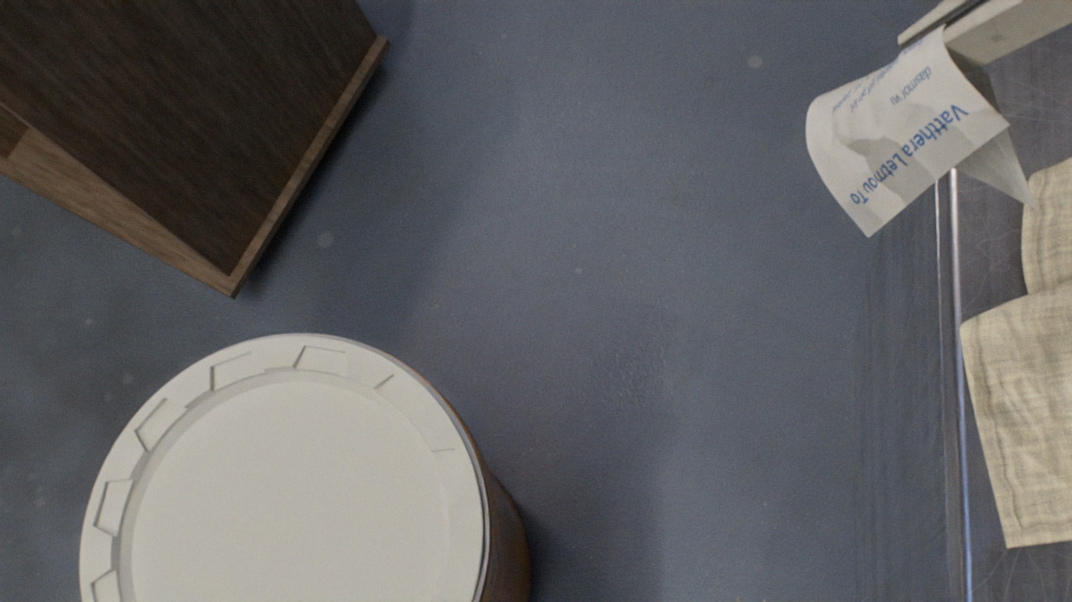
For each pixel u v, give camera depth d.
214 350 1.588
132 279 1.634
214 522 1.157
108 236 1.657
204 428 1.184
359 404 1.165
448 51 1.647
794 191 1.517
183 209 1.390
